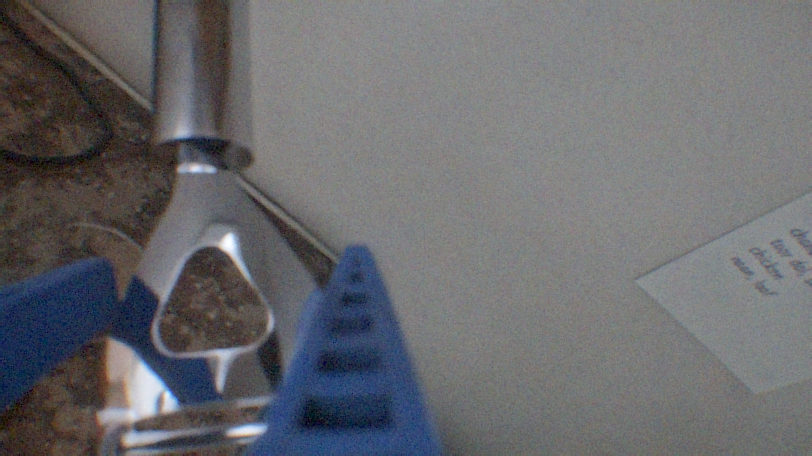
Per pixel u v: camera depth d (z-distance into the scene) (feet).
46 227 0.967
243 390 0.295
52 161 1.019
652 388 1.339
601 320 1.242
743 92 0.816
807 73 0.769
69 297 0.290
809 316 1.040
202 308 1.087
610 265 1.127
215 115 0.300
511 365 1.472
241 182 1.306
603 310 1.219
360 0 0.927
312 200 1.303
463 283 1.317
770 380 1.183
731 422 1.324
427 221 1.221
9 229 0.924
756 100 0.817
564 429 1.593
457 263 1.278
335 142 1.158
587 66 0.872
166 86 0.300
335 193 1.261
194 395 0.294
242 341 1.107
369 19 0.945
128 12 1.112
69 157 1.044
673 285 1.101
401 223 1.253
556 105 0.934
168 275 0.309
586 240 1.105
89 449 0.839
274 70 1.086
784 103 0.806
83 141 1.101
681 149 0.910
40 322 0.265
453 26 0.903
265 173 1.296
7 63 1.076
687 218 0.992
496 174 1.073
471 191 1.122
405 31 0.937
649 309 1.171
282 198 1.335
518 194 1.087
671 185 0.960
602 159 0.972
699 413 1.342
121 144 1.156
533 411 1.584
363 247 0.323
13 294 0.258
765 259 0.991
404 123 1.066
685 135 0.891
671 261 1.068
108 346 0.316
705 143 0.889
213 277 1.139
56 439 0.817
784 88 0.792
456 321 1.425
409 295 1.419
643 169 0.958
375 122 1.088
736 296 1.068
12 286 0.273
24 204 0.962
